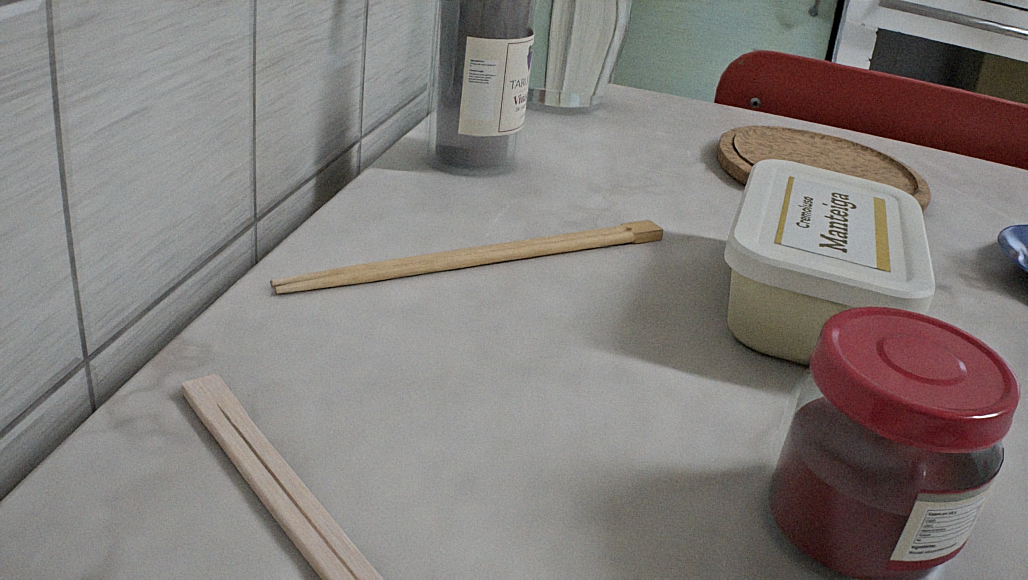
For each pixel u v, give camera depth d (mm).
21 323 306
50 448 337
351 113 585
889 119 764
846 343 272
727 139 631
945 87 746
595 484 308
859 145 660
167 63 365
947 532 257
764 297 377
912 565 262
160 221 388
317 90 524
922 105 754
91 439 296
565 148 609
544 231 486
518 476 308
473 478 304
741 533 293
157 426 307
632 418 345
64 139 310
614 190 551
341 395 337
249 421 308
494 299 415
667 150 630
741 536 291
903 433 246
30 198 298
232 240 460
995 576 282
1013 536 301
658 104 733
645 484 311
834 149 651
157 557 254
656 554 281
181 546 259
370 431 320
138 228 371
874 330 282
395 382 349
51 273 319
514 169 563
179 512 272
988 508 314
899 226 421
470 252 443
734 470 322
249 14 423
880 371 259
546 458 318
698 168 605
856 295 358
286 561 260
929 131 761
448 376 356
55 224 315
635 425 341
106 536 258
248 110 446
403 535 276
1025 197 649
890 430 247
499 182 541
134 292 378
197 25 380
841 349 269
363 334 376
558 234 485
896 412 245
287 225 525
